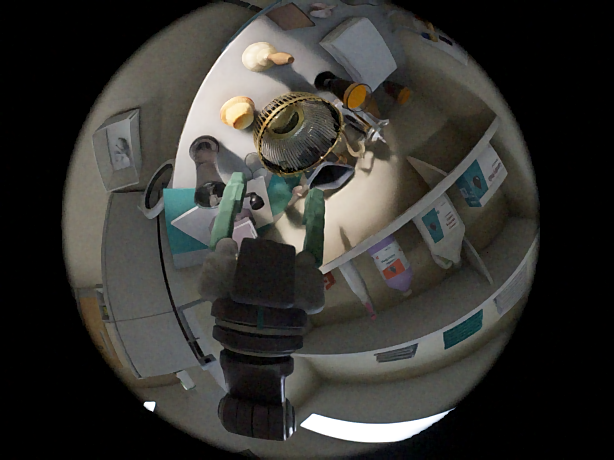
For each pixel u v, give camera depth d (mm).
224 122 265
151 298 566
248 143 391
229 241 108
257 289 64
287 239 964
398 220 312
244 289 62
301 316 79
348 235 706
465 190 255
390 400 297
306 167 450
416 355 425
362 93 250
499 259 143
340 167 613
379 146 564
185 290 754
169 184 605
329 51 188
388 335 373
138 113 344
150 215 580
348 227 703
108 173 374
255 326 64
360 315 672
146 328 406
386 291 589
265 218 841
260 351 55
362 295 470
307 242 134
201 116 236
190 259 787
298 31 122
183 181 358
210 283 75
